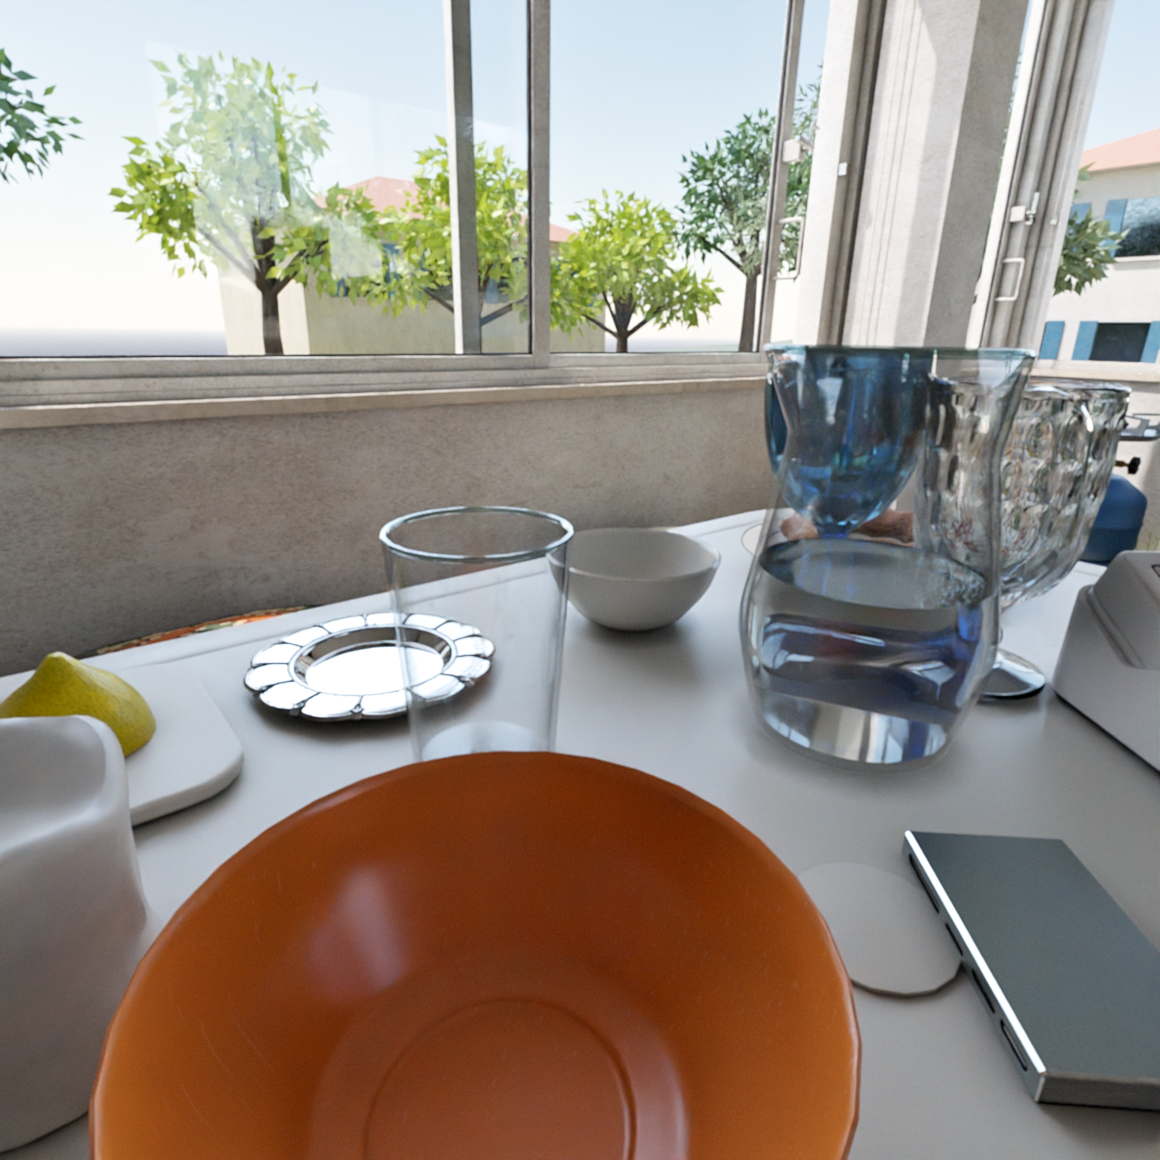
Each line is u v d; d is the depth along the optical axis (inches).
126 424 34.58
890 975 8.00
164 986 5.53
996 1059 7.16
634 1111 6.37
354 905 7.43
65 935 6.22
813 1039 5.48
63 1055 6.38
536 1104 6.46
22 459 32.41
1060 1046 6.88
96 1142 4.22
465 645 15.48
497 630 17.17
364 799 7.64
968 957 8.05
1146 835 10.45
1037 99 87.21
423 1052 6.91
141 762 11.12
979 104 59.22
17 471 32.41
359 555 44.08
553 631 17.17
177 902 8.93
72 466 33.66
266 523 40.02
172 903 8.91
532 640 16.65
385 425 42.92
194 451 36.77
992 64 58.86
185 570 38.00
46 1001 6.17
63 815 6.46
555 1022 7.23
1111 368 88.97
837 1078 4.86
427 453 45.18
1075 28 84.60
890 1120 6.59
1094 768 12.06
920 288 62.92
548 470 51.66
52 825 6.19
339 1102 6.33
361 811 7.61
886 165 63.17
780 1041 5.89
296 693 13.30
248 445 38.34
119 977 6.85
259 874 6.70
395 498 44.60
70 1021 6.40
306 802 10.84
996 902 8.63
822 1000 5.55
